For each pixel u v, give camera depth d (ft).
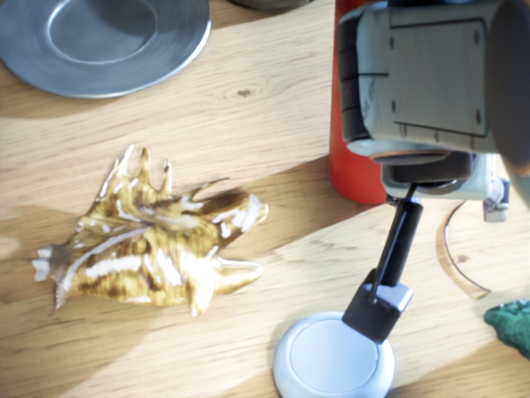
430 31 1.359
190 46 3.248
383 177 2.204
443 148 1.663
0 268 2.848
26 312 2.774
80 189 2.989
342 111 1.703
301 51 3.271
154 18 3.345
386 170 2.201
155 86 3.195
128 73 3.202
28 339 2.730
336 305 2.785
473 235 2.903
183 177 3.011
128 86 3.160
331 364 2.549
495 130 1.016
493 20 1.010
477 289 2.810
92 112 3.142
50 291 2.809
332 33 3.312
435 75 1.351
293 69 3.231
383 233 2.907
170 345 2.722
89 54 3.263
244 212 2.741
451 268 2.846
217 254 2.719
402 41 1.463
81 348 2.717
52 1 3.380
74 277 2.731
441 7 1.339
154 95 3.176
